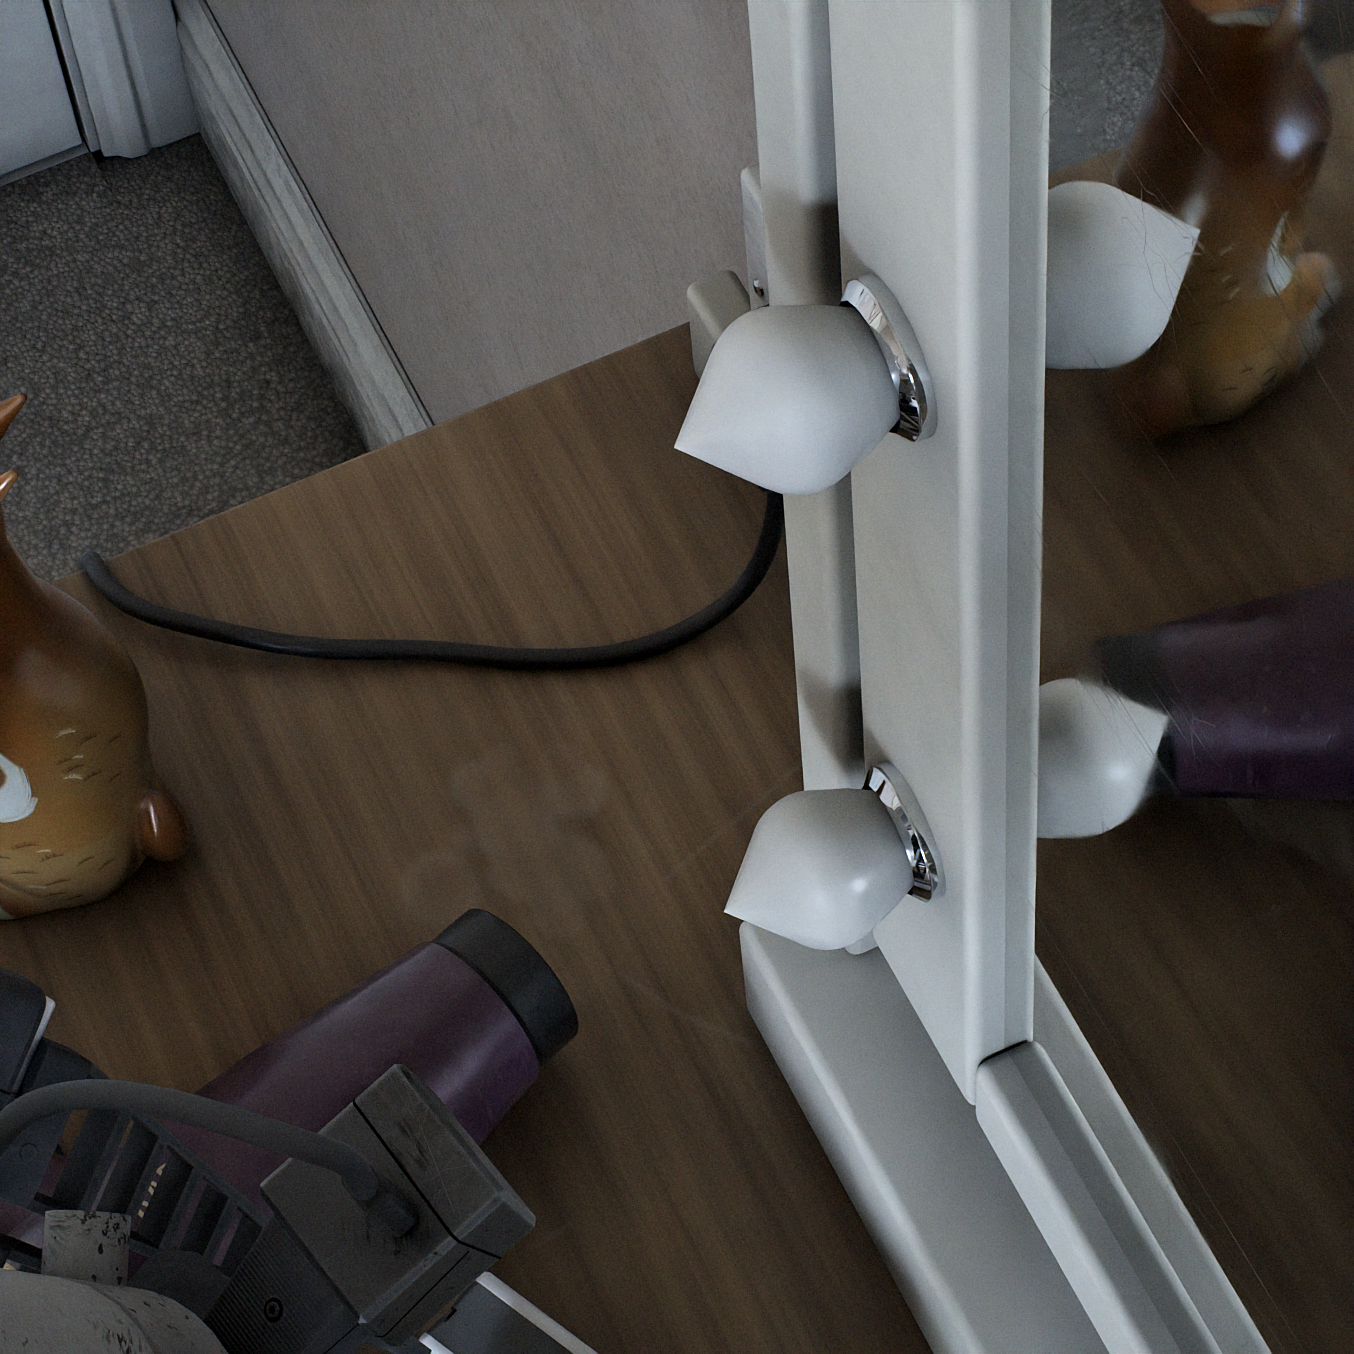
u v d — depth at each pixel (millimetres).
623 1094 1173
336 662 1263
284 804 1235
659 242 1460
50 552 2241
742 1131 1163
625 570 1275
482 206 1750
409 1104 873
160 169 2393
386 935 1207
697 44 1300
